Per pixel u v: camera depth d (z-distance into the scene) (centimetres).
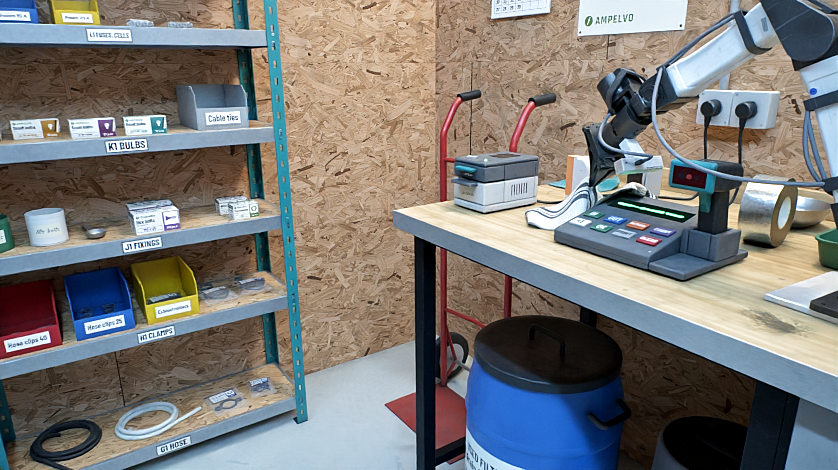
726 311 79.0
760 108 129.4
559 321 148.3
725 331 73.1
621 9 159.1
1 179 161.6
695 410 161.4
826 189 78.0
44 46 158.4
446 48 227.2
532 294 209.7
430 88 236.5
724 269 95.1
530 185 137.3
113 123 150.6
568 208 120.1
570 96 179.5
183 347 203.2
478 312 239.3
